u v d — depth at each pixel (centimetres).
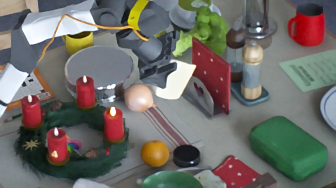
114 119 250.6
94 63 282.5
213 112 272.6
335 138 261.8
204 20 287.5
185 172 254.3
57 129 248.6
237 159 255.6
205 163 256.6
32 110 257.8
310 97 276.2
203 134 265.9
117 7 226.3
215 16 287.8
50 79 289.7
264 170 253.3
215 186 246.8
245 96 276.2
